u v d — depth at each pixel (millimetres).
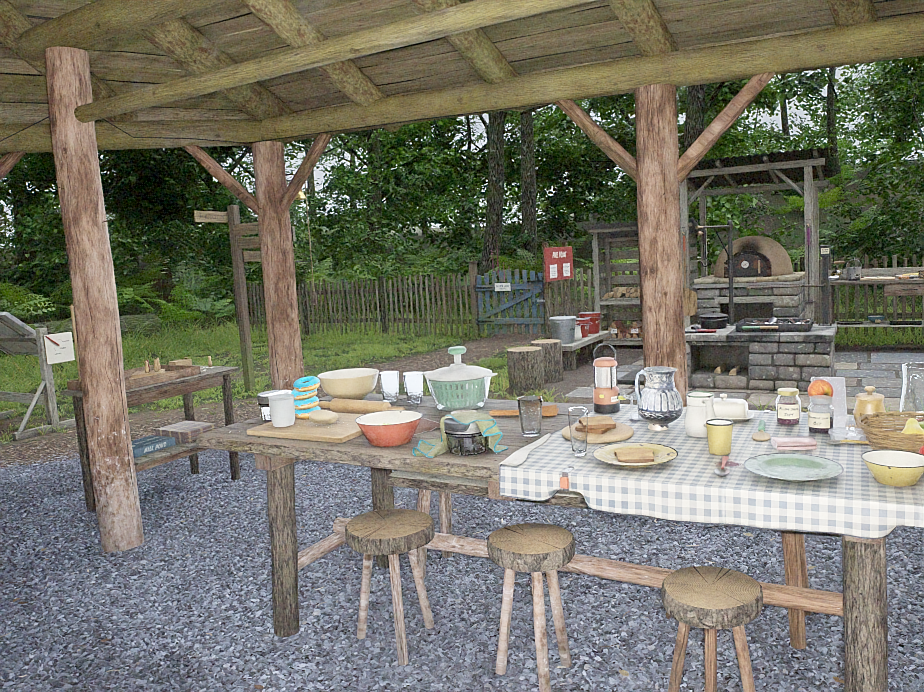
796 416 2251
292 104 5075
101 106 3216
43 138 4104
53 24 3255
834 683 2142
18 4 3421
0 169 4050
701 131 15372
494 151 17358
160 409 7189
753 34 3679
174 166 18199
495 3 2244
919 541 3099
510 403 2856
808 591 2058
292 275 4895
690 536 3312
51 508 4255
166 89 2997
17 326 6370
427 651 2481
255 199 4803
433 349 10439
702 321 6936
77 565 3390
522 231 22692
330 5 3632
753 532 3321
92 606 2961
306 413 2685
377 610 2792
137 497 3622
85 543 3669
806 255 7731
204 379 4428
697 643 2421
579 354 9215
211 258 18761
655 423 2288
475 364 8909
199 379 4337
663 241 3557
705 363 7007
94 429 3471
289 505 2591
